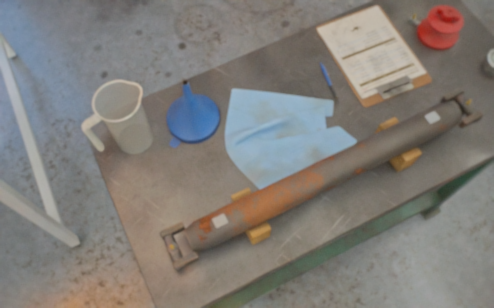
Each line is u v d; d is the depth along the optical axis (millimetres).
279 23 2577
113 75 2456
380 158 1134
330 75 1359
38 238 2098
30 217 1650
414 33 1416
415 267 2011
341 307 1949
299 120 1282
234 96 1334
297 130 1284
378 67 1361
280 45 1408
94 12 2636
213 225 1055
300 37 1418
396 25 1430
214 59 2485
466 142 1261
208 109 1248
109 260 2050
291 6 2625
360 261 2026
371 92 1327
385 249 2046
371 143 1133
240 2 2644
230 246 1156
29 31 2589
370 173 1229
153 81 2435
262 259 1141
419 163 1238
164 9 2635
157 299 1107
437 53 1384
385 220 1895
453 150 1252
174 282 1123
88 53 2518
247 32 2555
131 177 1238
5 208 2160
